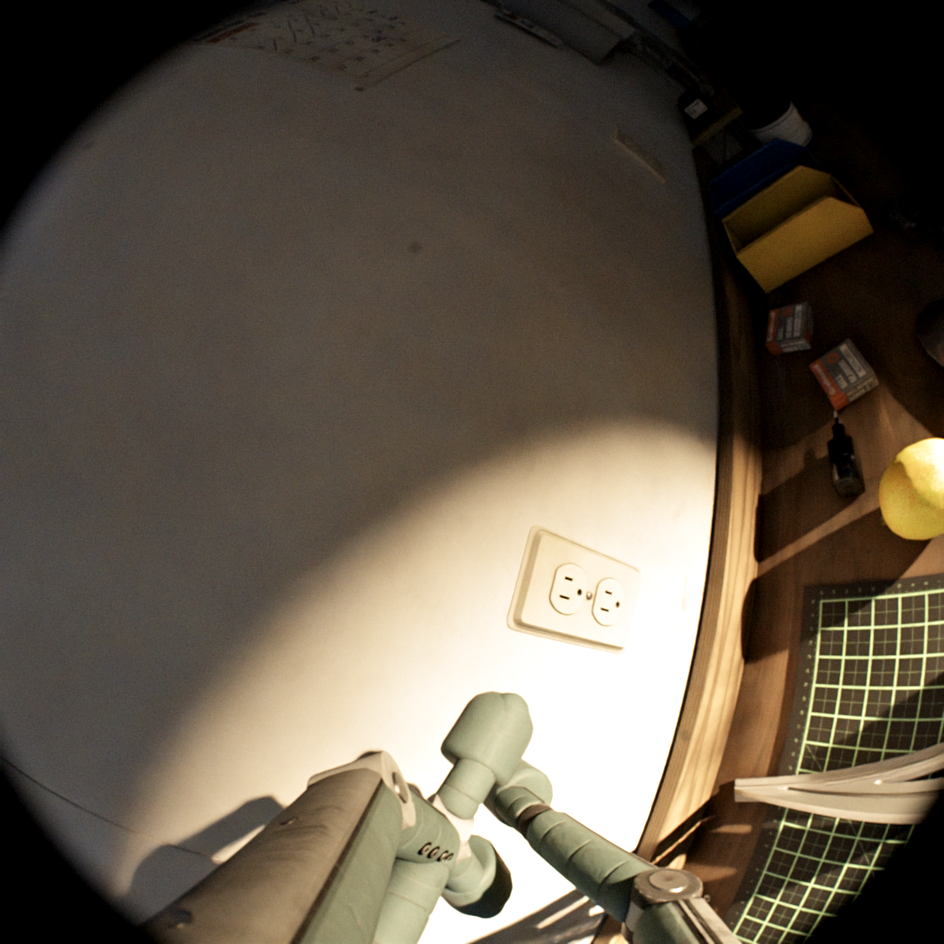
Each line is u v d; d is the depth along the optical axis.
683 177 0.504
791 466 0.344
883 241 0.253
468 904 0.079
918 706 0.153
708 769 0.282
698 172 0.533
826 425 0.315
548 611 0.243
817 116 0.325
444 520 0.227
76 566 0.134
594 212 0.346
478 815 0.208
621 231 0.362
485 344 0.257
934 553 0.185
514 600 0.239
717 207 0.465
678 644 0.307
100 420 0.147
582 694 0.254
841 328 0.313
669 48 1.265
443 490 0.229
